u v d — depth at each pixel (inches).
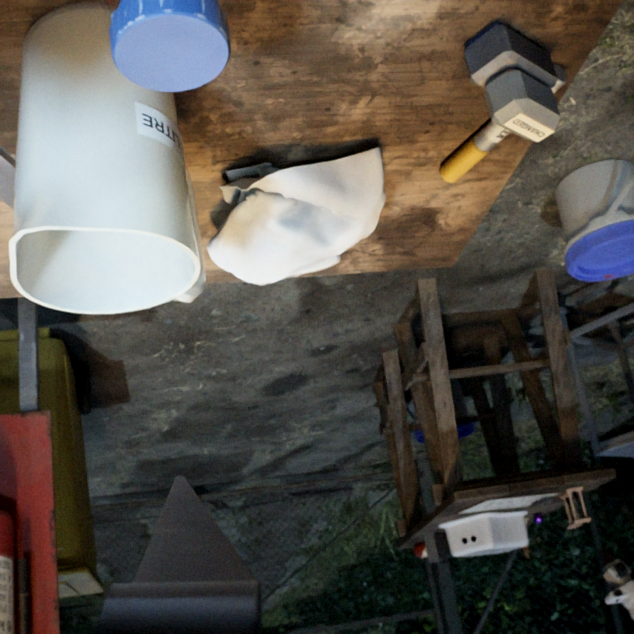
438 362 117.75
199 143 24.79
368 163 25.66
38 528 68.17
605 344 135.92
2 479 69.23
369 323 132.36
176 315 118.09
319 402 168.49
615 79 81.29
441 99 24.57
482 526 122.45
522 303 134.47
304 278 113.24
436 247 33.83
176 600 3.97
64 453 107.04
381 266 34.71
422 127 25.78
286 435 188.60
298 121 24.53
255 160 26.08
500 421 145.78
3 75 20.73
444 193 29.83
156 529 5.54
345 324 131.18
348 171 25.58
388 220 31.08
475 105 25.11
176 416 162.59
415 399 126.46
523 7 21.35
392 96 24.09
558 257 119.61
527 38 22.54
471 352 153.73
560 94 25.20
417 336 141.31
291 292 116.83
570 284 130.00
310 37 21.26
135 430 167.19
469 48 22.01
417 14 21.04
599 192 93.97
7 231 27.64
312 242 26.50
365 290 120.10
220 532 5.48
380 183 25.97
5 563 62.14
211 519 5.73
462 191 29.88
